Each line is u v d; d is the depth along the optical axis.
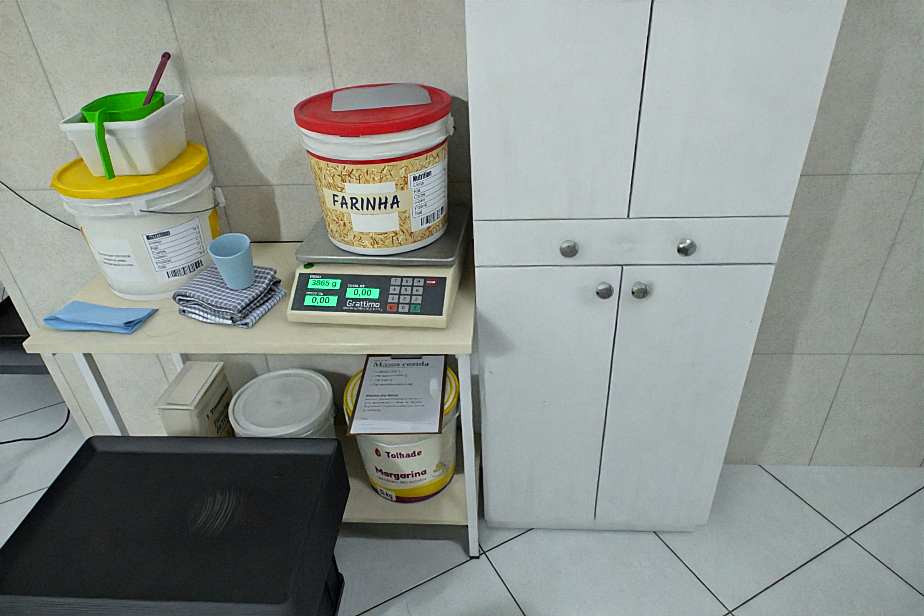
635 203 1.148
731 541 1.704
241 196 1.529
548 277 1.247
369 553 1.723
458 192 1.488
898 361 1.680
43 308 1.760
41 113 1.443
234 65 1.356
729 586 1.594
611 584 1.613
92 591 1.153
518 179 1.136
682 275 1.226
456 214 1.399
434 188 1.222
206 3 1.290
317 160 1.170
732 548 1.686
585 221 1.174
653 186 1.128
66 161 1.506
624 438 1.478
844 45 1.260
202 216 1.346
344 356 1.790
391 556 1.712
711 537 1.718
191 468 1.400
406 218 1.210
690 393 1.390
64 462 2.067
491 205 1.168
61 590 1.157
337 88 1.370
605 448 1.501
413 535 1.766
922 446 1.844
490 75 1.038
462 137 1.413
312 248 1.289
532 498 1.617
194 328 1.264
